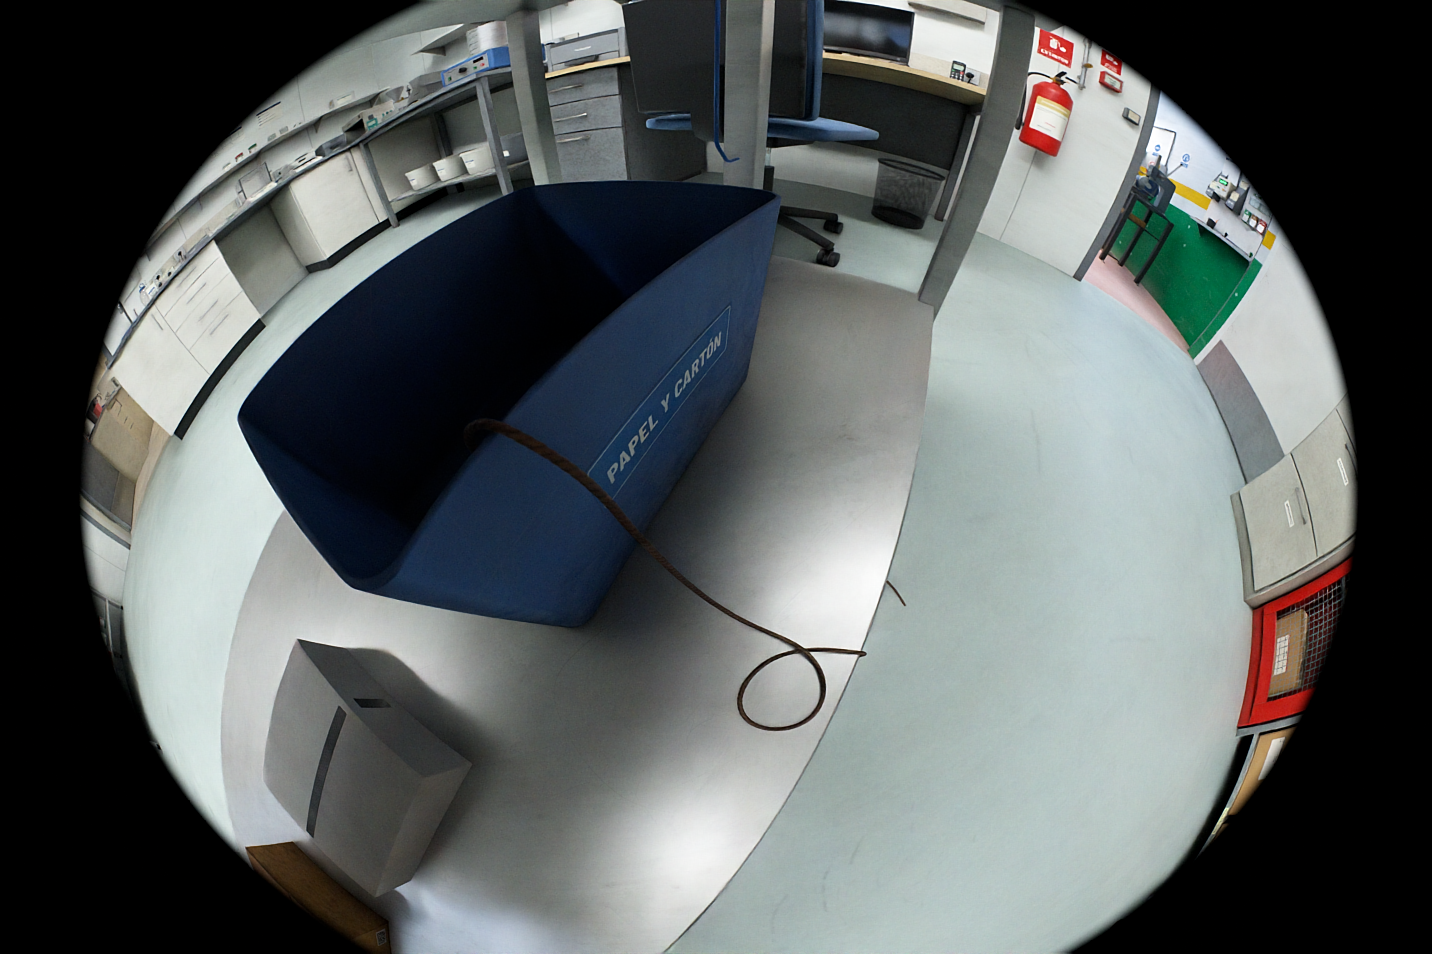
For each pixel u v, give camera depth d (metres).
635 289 0.357
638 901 0.159
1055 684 0.424
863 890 0.275
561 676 0.266
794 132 0.515
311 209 0.881
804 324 0.458
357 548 0.118
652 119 0.587
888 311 0.483
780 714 0.256
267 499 0.567
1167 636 0.425
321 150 0.610
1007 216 1.108
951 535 0.556
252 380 0.837
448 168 1.199
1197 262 0.793
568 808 0.209
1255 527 0.424
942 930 0.178
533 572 0.169
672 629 0.288
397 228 1.503
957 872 0.267
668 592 0.302
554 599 0.204
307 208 0.848
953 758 0.387
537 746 0.235
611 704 0.258
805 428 0.378
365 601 0.282
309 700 0.167
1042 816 0.296
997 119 0.182
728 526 0.329
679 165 1.257
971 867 0.267
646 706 0.258
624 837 0.198
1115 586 0.496
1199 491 0.602
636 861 0.185
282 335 0.984
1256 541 0.406
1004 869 0.245
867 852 0.318
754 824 0.208
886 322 0.469
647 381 0.191
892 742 0.410
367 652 0.257
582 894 0.158
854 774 0.389
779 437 0.373
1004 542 0.548
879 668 0.464
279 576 0.281
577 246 0.323
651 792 0.222
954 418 0.668
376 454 0.276
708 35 0.273
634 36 0.287
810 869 0.308
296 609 0.265
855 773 0.390
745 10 0.134
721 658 0.278
